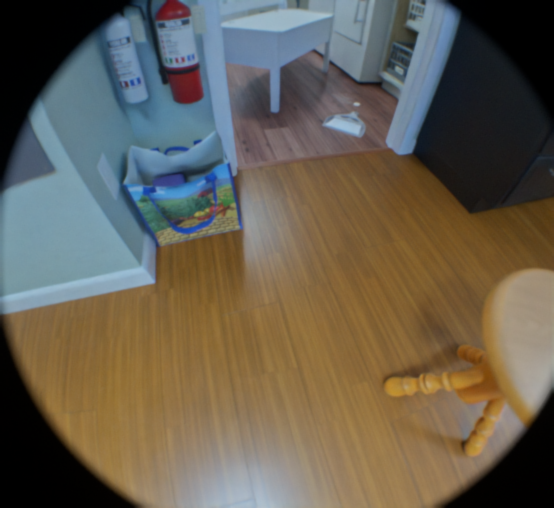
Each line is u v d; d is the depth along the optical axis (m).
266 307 0.837
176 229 0.863
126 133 0.871
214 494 0.533
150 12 0.619
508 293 0.381
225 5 1.423
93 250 0.697
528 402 0.282
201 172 0.976
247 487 0.548
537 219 1.168
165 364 0.715
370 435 0.627
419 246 1.021
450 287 0.909
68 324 0.762
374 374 0.723
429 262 0.974
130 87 0.754
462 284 0.918
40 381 0.642
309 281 0.903
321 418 0.651
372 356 0.754
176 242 0.984
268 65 1.459
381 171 1.317
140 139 0.988
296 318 0.819
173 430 0.614
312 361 0.741
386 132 1.580
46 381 0.646
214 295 0.856
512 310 0.362
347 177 1.272
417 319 0.830
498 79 0.841
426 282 0.918
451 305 0.865
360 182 1.253
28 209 0.530
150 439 0.596
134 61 0.710
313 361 0.741
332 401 0.677
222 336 0.774
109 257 0.737
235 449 0.598
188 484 0.542
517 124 0.830
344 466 0.583
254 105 1.735
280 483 0.557
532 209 1.214
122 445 0.578
